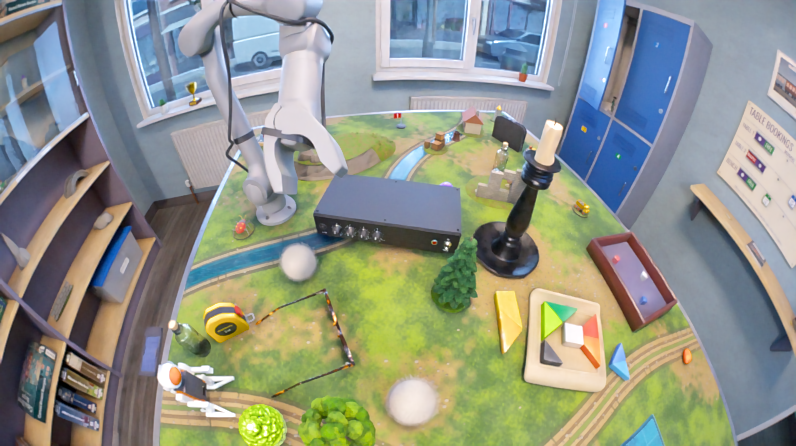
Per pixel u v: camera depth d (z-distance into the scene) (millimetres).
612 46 1060
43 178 632
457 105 1913
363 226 529
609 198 1510
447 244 512
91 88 970
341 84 1701
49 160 673
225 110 441
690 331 341
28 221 510
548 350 360
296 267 465
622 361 332
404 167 795
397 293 487
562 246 569
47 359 382
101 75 1028
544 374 341
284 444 281
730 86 528
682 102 843
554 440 270
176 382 227
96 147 972
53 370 395
